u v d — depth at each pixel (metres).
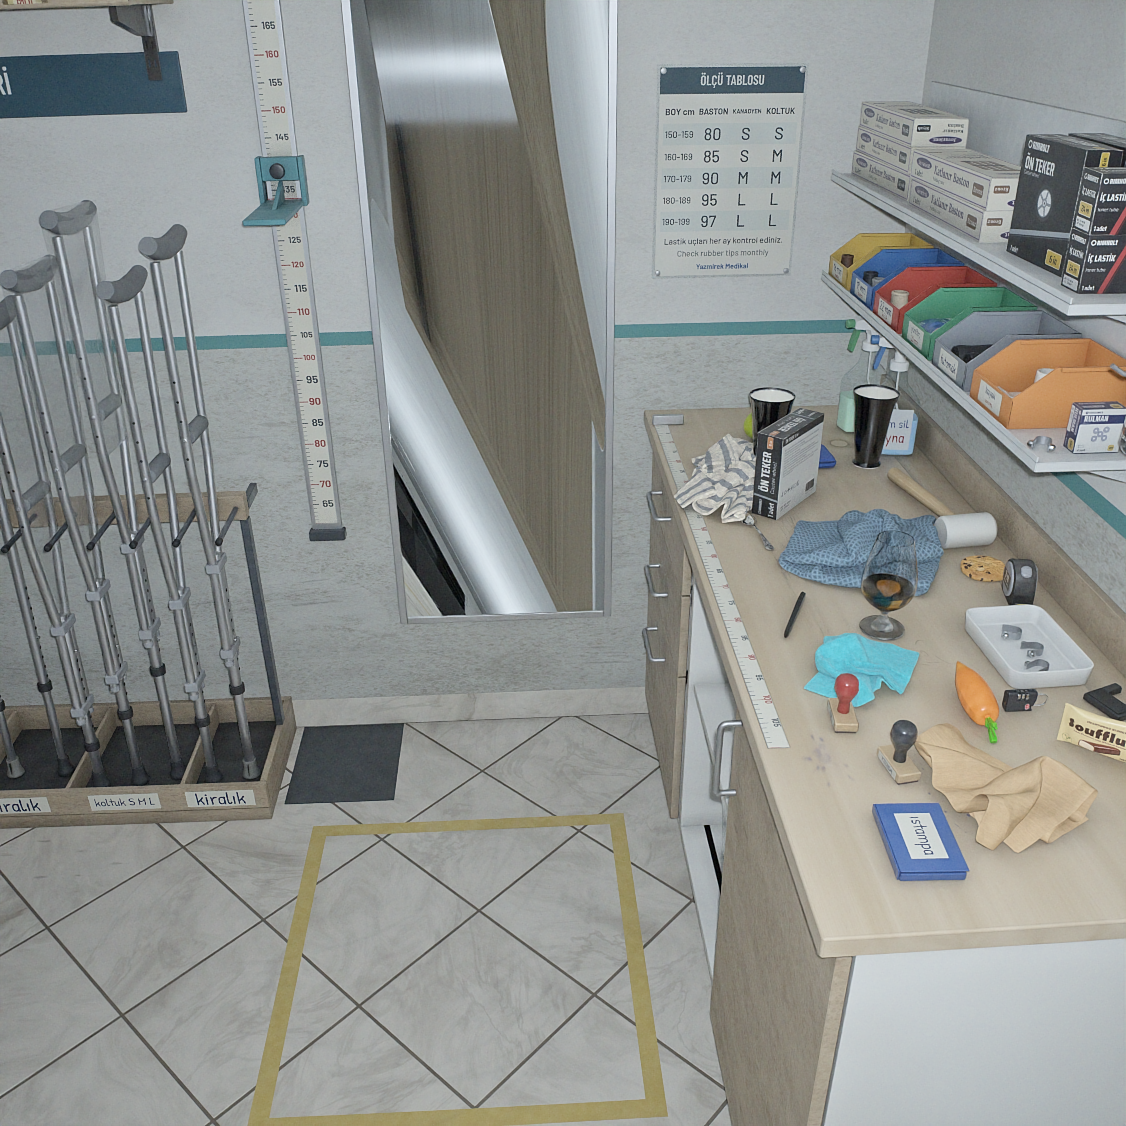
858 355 2.342
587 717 2.770
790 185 2.151
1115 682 1.414
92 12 1.939
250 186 2.104
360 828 2.407
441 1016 1.960
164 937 2.129
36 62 1.963
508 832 2.393
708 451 2.015
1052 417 1.394
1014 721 1.342
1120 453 1.324
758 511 1.873
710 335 2.302
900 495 1.945
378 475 2.419
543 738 2.694
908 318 1.733
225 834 2.393
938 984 1.085
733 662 1.468
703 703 2.038
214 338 2.247
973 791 1.203
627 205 2.161
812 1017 1.156
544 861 2.312
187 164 2.077
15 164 2.058
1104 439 1.316
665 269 2.220
